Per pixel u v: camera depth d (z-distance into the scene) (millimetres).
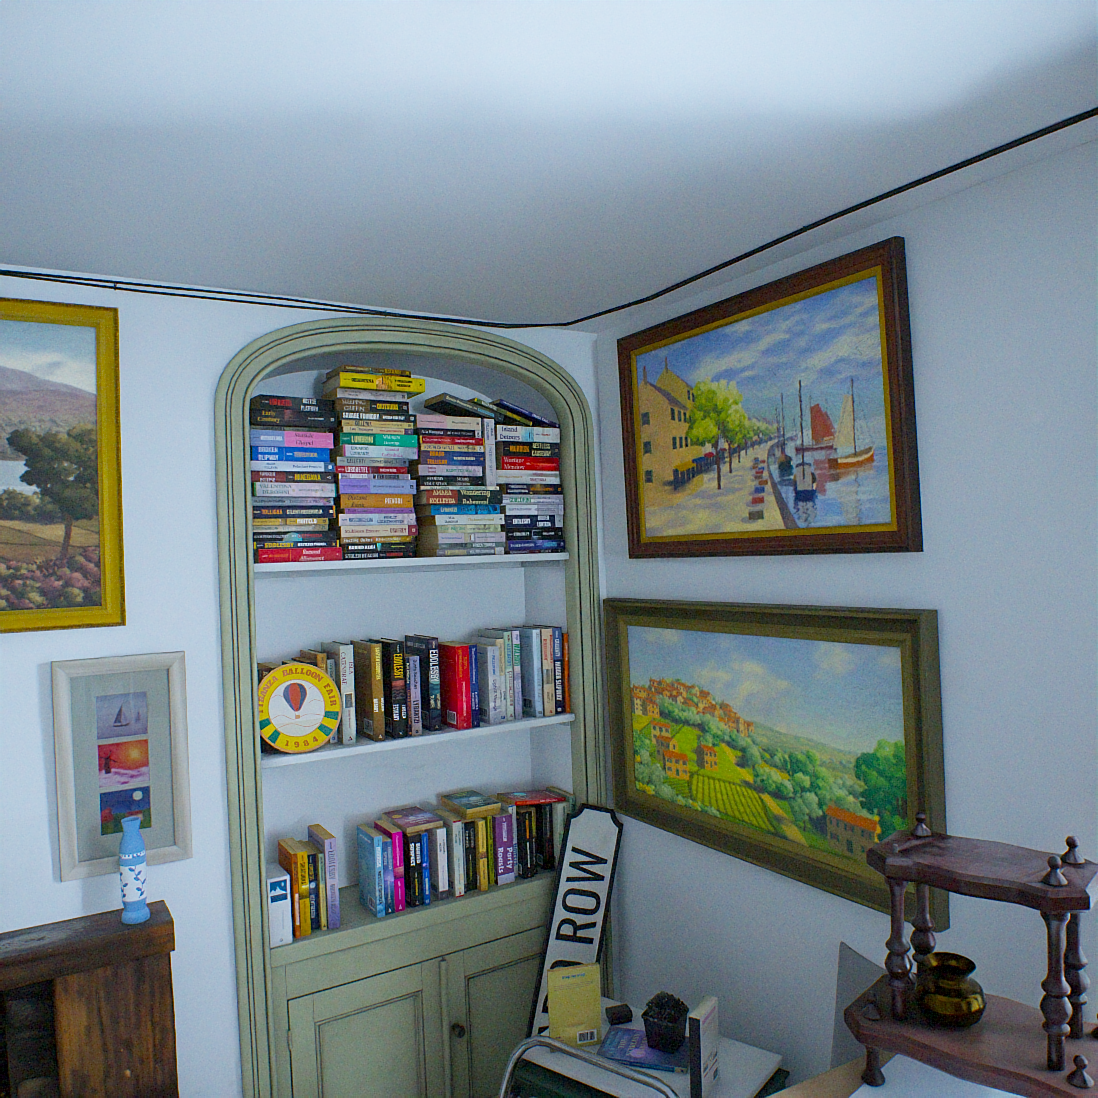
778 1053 2108
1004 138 1433
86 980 1779
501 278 2110
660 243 1904
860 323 1835
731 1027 2248
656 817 2441
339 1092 2209
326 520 2243
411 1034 2320
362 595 2574
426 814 2492
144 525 1987
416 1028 2322
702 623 2259
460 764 2728
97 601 1918
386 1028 2283
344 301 2246
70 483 1892
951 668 1700
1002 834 1614
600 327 2609
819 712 1957
